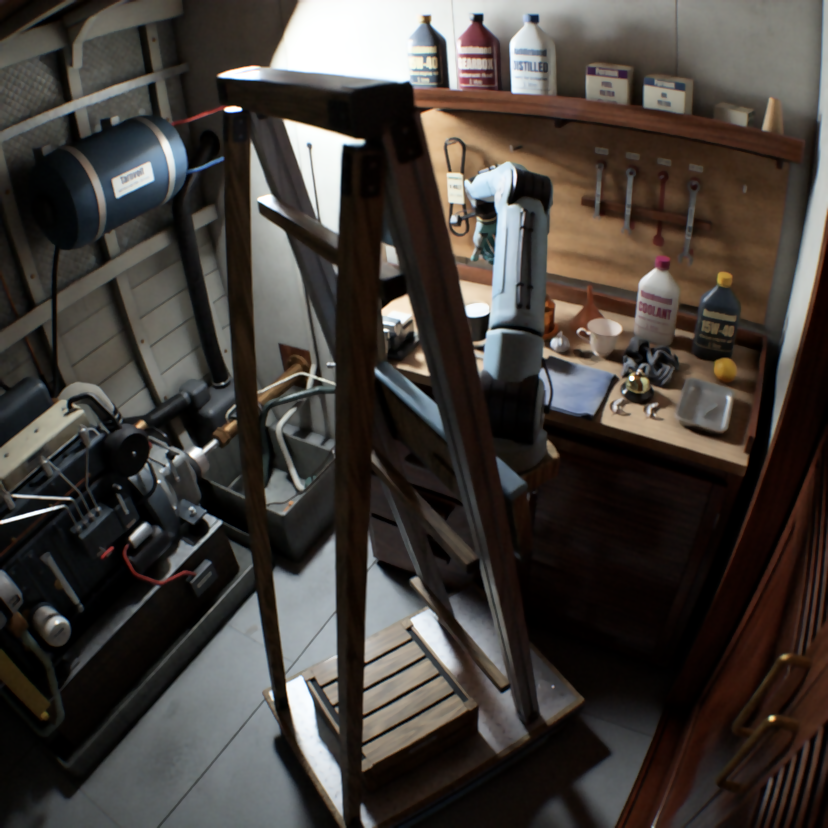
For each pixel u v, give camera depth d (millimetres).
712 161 1407
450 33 1576
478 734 1601
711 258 1562
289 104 666
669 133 1280
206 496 2448
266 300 2622
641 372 1484
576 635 1971
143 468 1956
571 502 1637
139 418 2316
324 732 1639
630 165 1540
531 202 1174
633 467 1459
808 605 769
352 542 855
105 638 1776
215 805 1610
